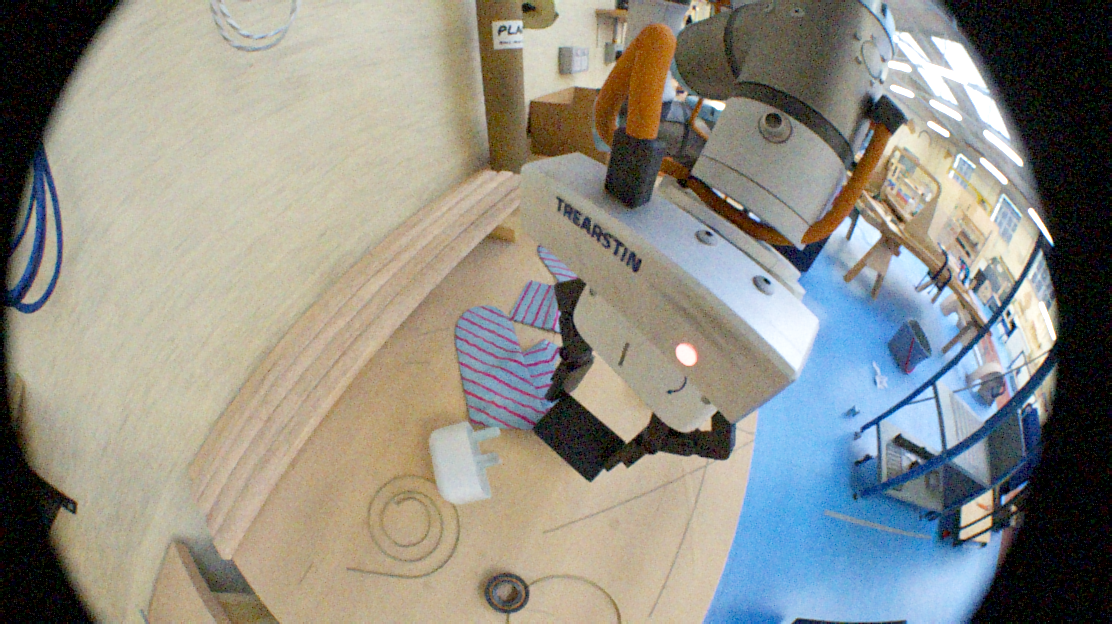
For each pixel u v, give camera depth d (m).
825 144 0.062
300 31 0.171
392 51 0.293
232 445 0.208
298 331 0.344
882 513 0.674
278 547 0.184
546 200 0.082
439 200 0.519
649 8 0.189
